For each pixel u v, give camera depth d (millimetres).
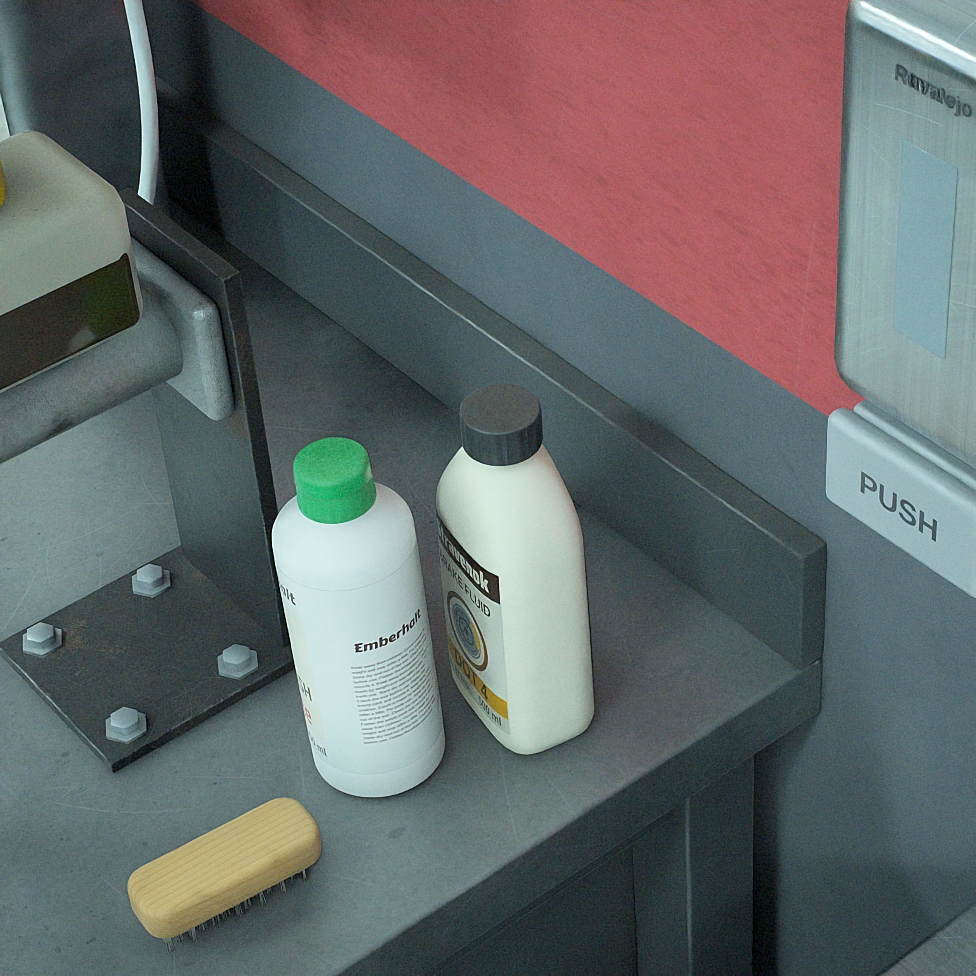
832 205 1128
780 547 1261
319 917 1195
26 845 1242
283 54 1493
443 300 1436
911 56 892
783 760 1393
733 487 1294
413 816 1240
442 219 1427
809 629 1286
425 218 1443
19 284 1106
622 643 1325
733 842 1384
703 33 1148
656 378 1318
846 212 964
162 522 1425
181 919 1165
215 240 1640
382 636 1179
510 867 1218
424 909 1194
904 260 946
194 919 1171
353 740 1221
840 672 1303
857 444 1017
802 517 1265
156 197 1551
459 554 1210
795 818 1412
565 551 1188
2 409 1164
